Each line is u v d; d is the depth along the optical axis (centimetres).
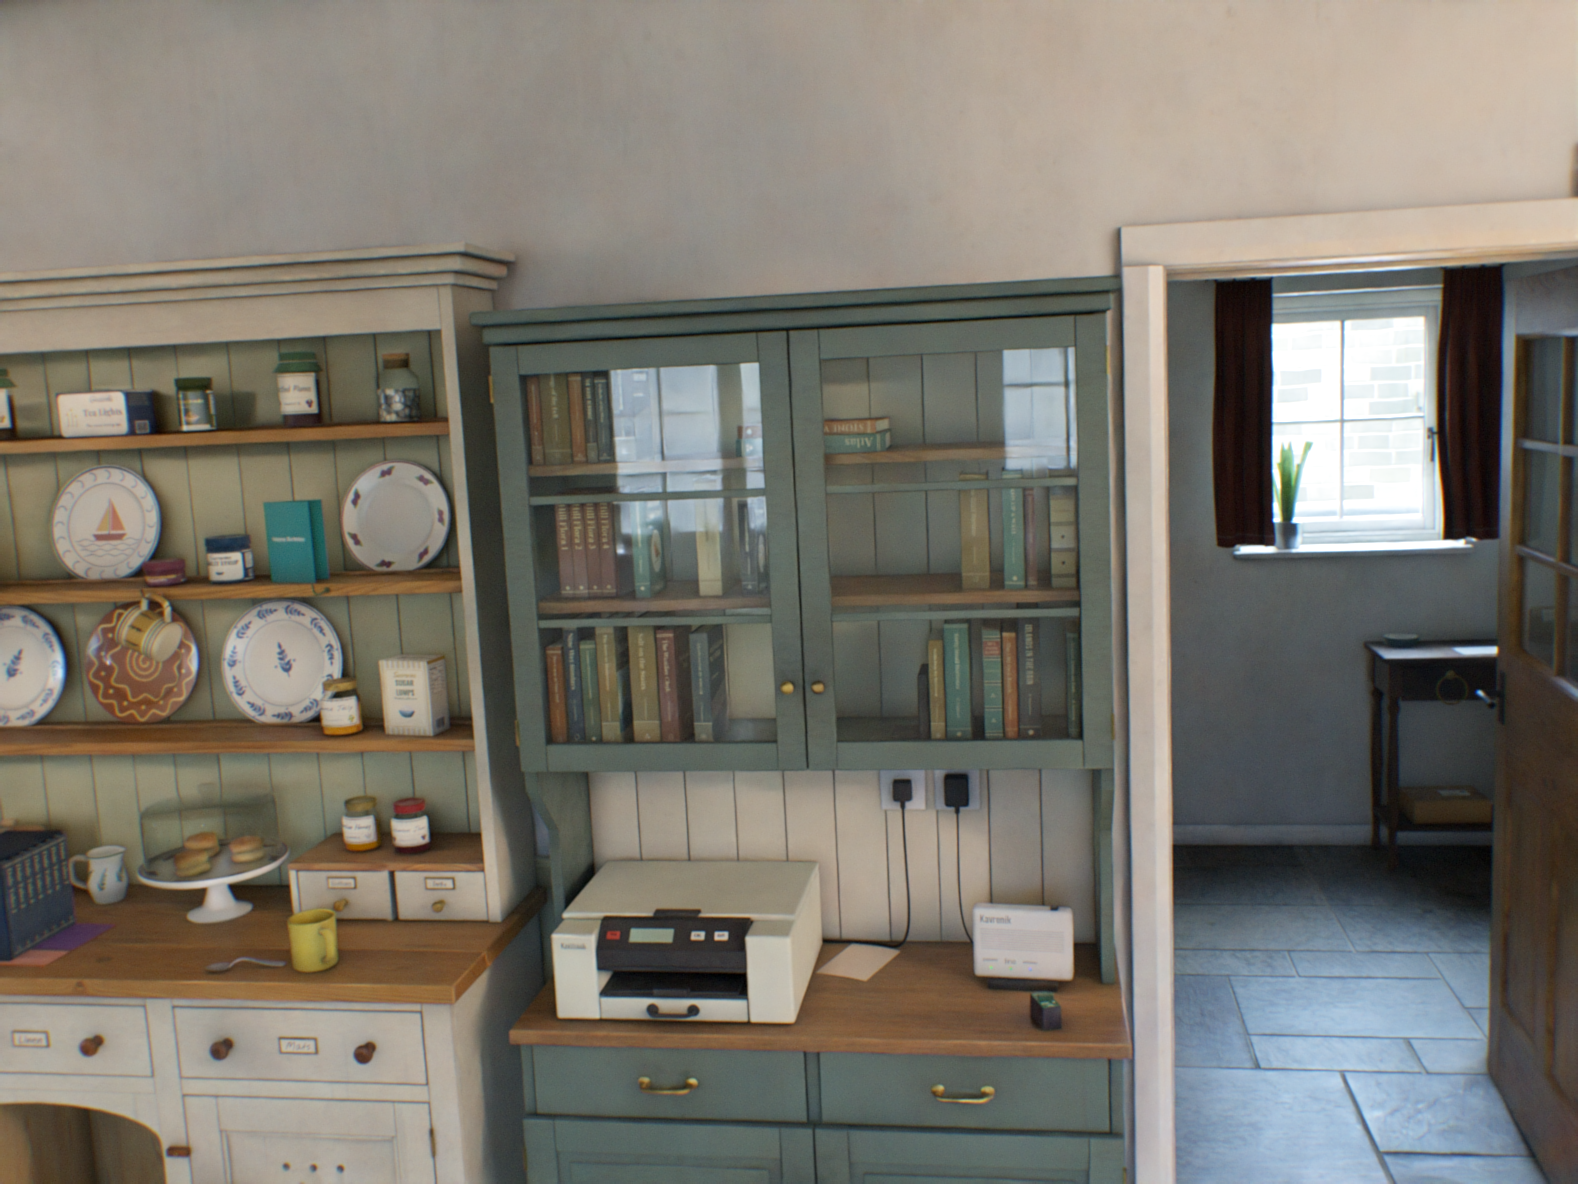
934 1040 236.9
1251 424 544.2
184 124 282.1
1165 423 262.4
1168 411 556.7
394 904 275.4
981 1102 234.6
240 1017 252.1
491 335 241.5
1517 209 246.5
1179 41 252.7
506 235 275.7
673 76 266.7
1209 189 255.5
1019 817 272.5
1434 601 552.2
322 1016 249.7
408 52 273.4
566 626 248.3
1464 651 525.6
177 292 260.5
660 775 282.0
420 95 274.3
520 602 248.5
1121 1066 234.3
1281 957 464.2
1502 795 363.8
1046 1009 237.6
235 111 280.2
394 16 272.8
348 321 257.9
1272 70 251.2
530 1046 249.6
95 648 293.5
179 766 297.3
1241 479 551.3
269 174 281.0
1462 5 245.2
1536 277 328.2
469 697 285.5
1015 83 257.8
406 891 272.9
